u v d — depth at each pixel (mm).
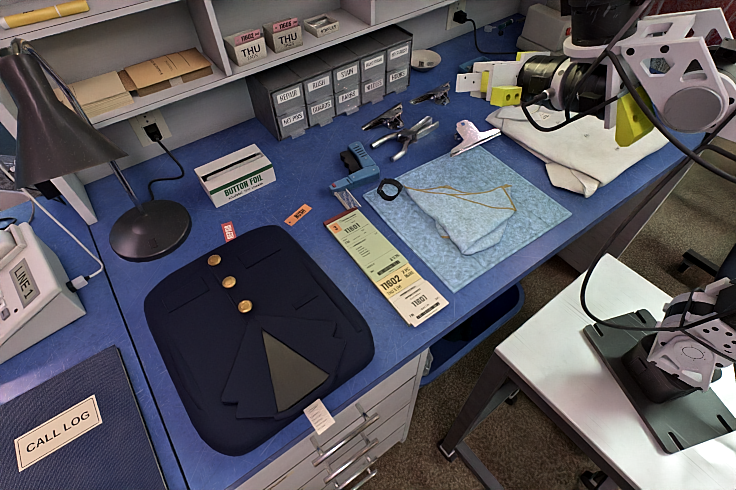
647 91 382
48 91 481
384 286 738
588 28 389
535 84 470
